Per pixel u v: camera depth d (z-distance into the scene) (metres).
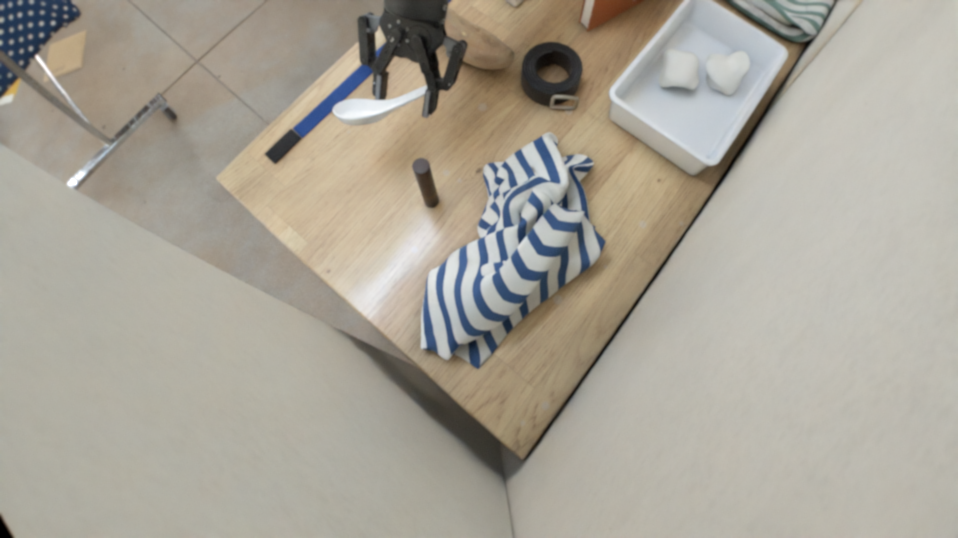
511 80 0.754
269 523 0.123
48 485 0.071
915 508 0.074
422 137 0.722
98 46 1.794
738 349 0.214
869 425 0.102
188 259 0.312
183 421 0.133
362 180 0.699
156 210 1.551
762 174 0.442
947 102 0.162
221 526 0.105
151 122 1.666
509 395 0.601
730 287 0.294
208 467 0.123
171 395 0.141
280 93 1.696
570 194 0.670
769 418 0.148
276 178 0.701
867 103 0.264
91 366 0.116
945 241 0.117
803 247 0.221
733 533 0.122
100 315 0.144
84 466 0.084
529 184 0.619
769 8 0.764
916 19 0.262
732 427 0.168
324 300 1.451
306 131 0.725
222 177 0.703
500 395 0.601
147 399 0.127
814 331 0.159
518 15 0.797
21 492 0.064
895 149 0.187
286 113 0.738
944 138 0.150
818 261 0.194
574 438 0.416
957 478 0.068
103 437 0.097
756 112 0.735
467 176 0.700
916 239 0.132
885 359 0.112
